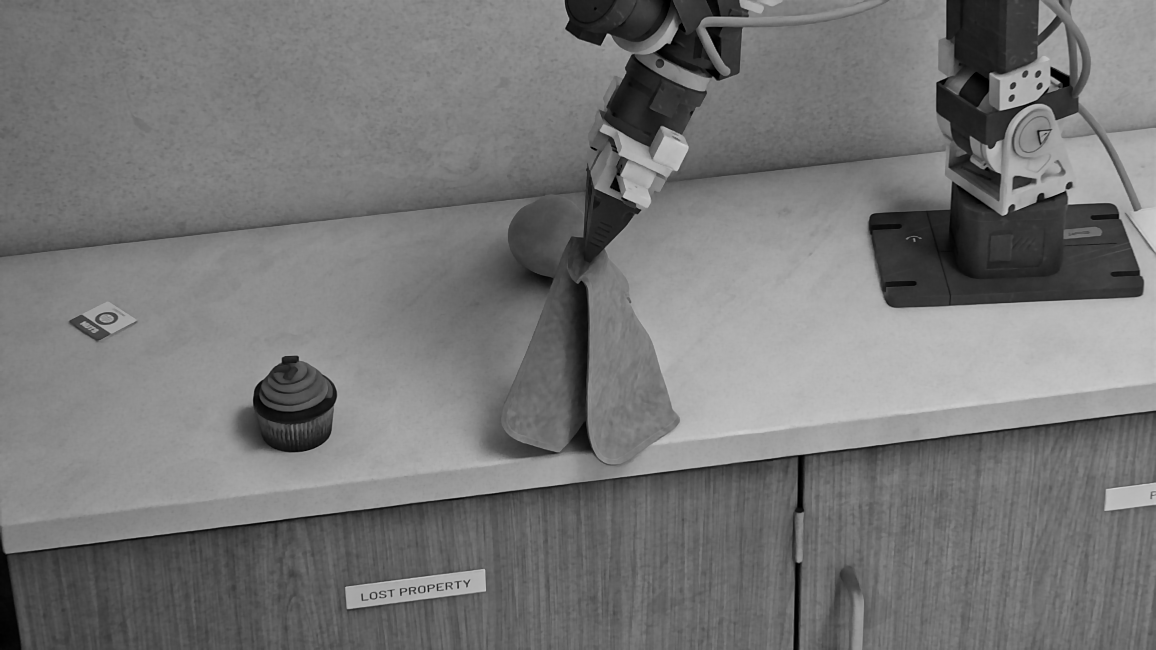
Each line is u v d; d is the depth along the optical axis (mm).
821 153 2669
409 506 2347
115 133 2532
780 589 2461
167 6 2475
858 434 2373
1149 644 2568
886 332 2459
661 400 2360
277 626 2389
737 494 2398
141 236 2592
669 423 2354
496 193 2631
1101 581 2518
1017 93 2395
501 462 2327
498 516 2368
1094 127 2566
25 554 2307
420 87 2560
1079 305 2485
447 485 2329
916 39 2621
